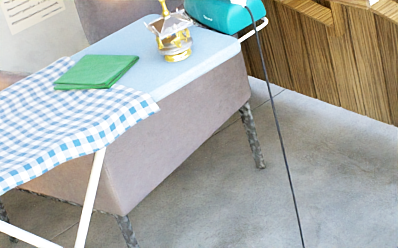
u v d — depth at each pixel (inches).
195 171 128.82
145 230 119.48
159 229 118.88
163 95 77.30
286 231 111.75
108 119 74.28
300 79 133.91
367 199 113.18
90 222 124.39
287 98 140.19
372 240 106.19
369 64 119.27
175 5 112.74
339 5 117.43
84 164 100.87
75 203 108.54
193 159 131.74
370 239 106.44
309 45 127.79
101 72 81.31
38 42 150.25
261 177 123.31
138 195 103.66
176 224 118.88
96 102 77.52
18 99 82.05
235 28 83.06
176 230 117.73
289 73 135.47
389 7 89.20
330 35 119.77
